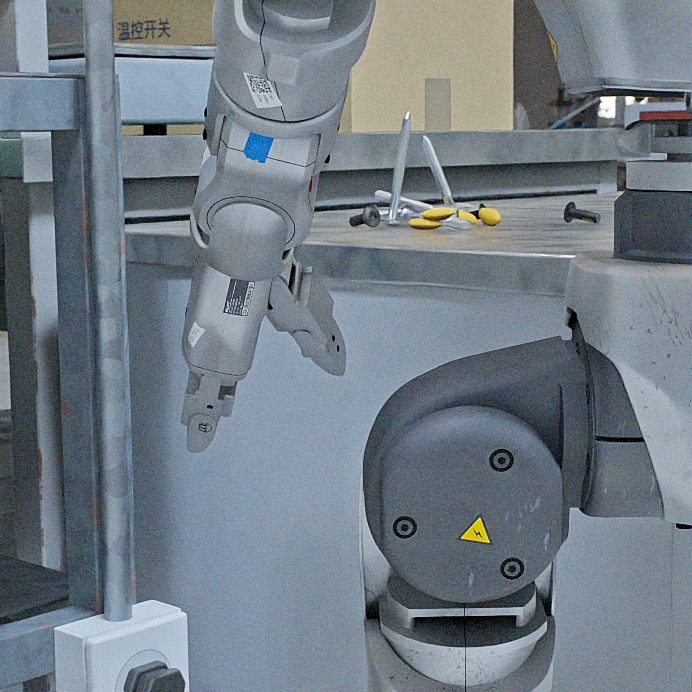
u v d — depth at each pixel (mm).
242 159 697
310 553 1099
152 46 1428
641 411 668
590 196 1679
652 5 637
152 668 1059
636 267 667
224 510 1157
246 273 767
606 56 645
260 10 627
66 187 1058
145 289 1193
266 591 1135
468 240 1039
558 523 692
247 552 1145
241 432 1135
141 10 1835
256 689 1155
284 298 813
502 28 1824
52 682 1325
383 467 694
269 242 746
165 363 1186
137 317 1203
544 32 10891
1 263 1801
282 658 1131
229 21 623
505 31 1829
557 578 952
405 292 1012
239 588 1155
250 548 1142
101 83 1019
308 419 1086
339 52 635
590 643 941
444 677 740
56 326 1296
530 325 946
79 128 1040
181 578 1201
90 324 1059
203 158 754
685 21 639
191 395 851
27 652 1044
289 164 697
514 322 954
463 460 681
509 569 697
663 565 899
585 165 1828
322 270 1047
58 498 1313
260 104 663
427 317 1001
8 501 2041
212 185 728
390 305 1022
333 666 1096
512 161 1688
